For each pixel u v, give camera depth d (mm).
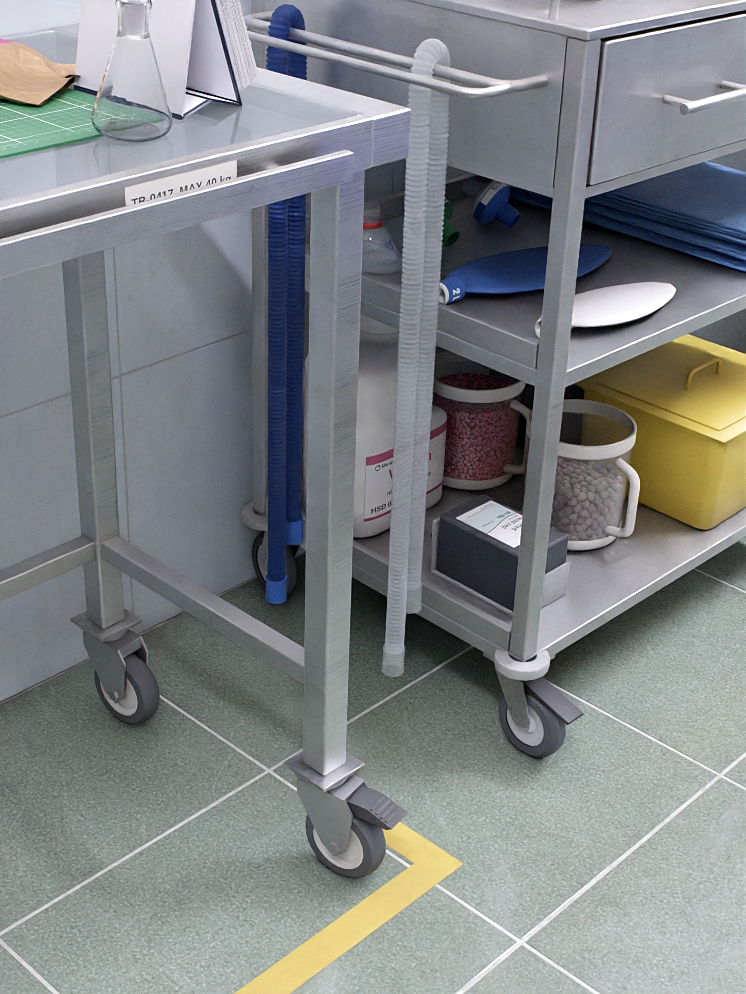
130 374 1885
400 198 2043
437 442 2048
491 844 1722
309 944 1575
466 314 1666
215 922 1600
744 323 2665
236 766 1830
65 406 1825
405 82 1609
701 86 1584
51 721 1896
